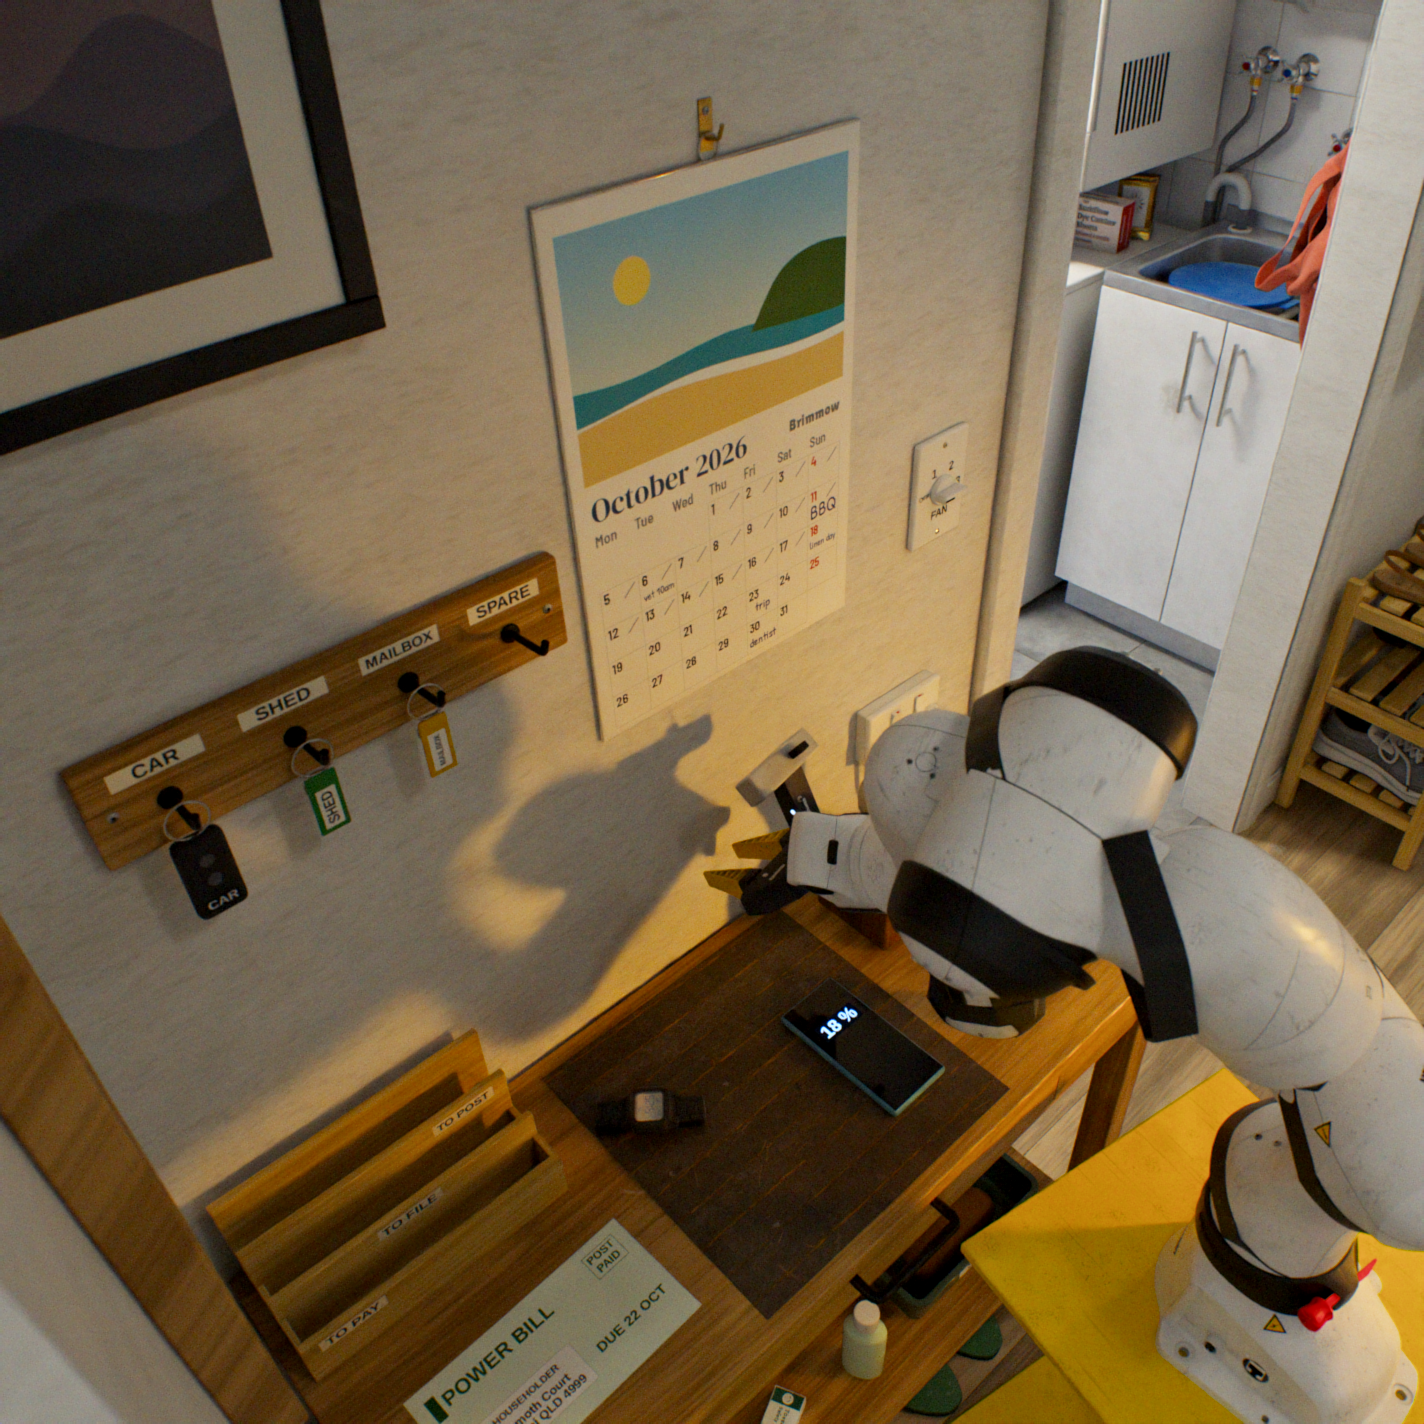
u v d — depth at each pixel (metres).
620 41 0.763
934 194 1.025
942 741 0.772
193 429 0.695
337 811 0.842
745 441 0.998
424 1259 0.997
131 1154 0.319
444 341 0.777
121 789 0.752
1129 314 2.609
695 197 0.852
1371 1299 0.954
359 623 0.831
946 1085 1.168
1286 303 2.557
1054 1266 1.078
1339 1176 0.779
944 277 1.083
